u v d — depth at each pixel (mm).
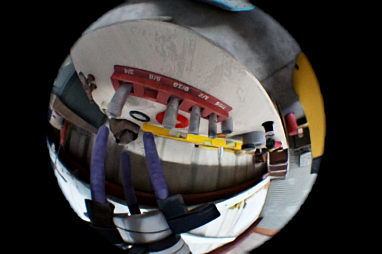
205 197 430
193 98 153
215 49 73
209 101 166
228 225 585
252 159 1085
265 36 192
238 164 903
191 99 150
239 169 891
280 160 780
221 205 320
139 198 293
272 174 884
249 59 522
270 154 981
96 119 324
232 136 369
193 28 386
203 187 650
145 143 104
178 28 53
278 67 392
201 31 405
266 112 155
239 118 214
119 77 104
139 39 60
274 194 989
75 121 141
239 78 104
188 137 379
